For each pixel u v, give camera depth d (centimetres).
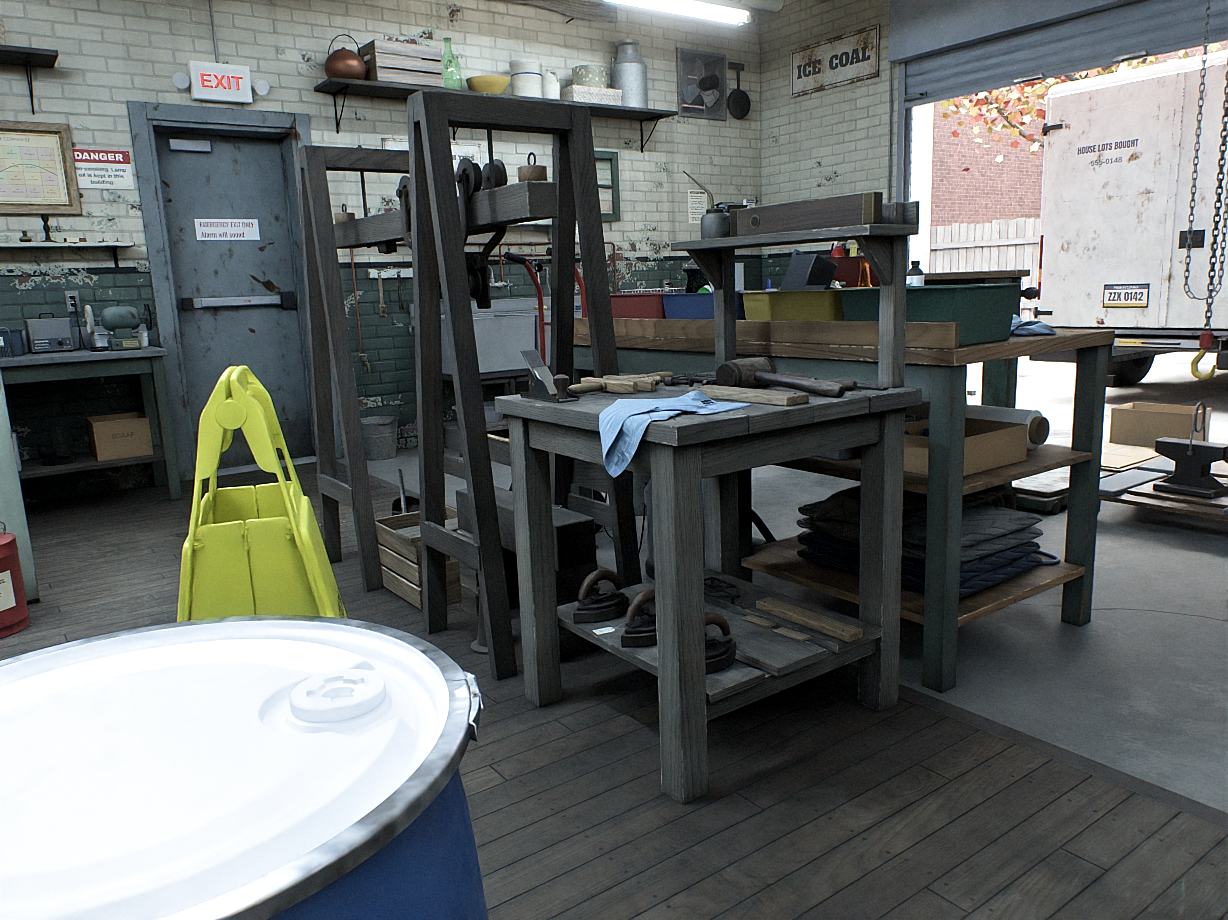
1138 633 258.4
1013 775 188.7
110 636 79.0
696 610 177.5
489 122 241.0
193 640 80.3
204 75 504.4
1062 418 626.6
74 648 77.0
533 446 213.5
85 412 498.0
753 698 193.0
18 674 73.8
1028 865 160.1
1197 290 618.2
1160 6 498.4
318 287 326.1
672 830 174.5
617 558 268.9
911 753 198.9
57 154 473.7
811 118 714.6
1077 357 253.6
